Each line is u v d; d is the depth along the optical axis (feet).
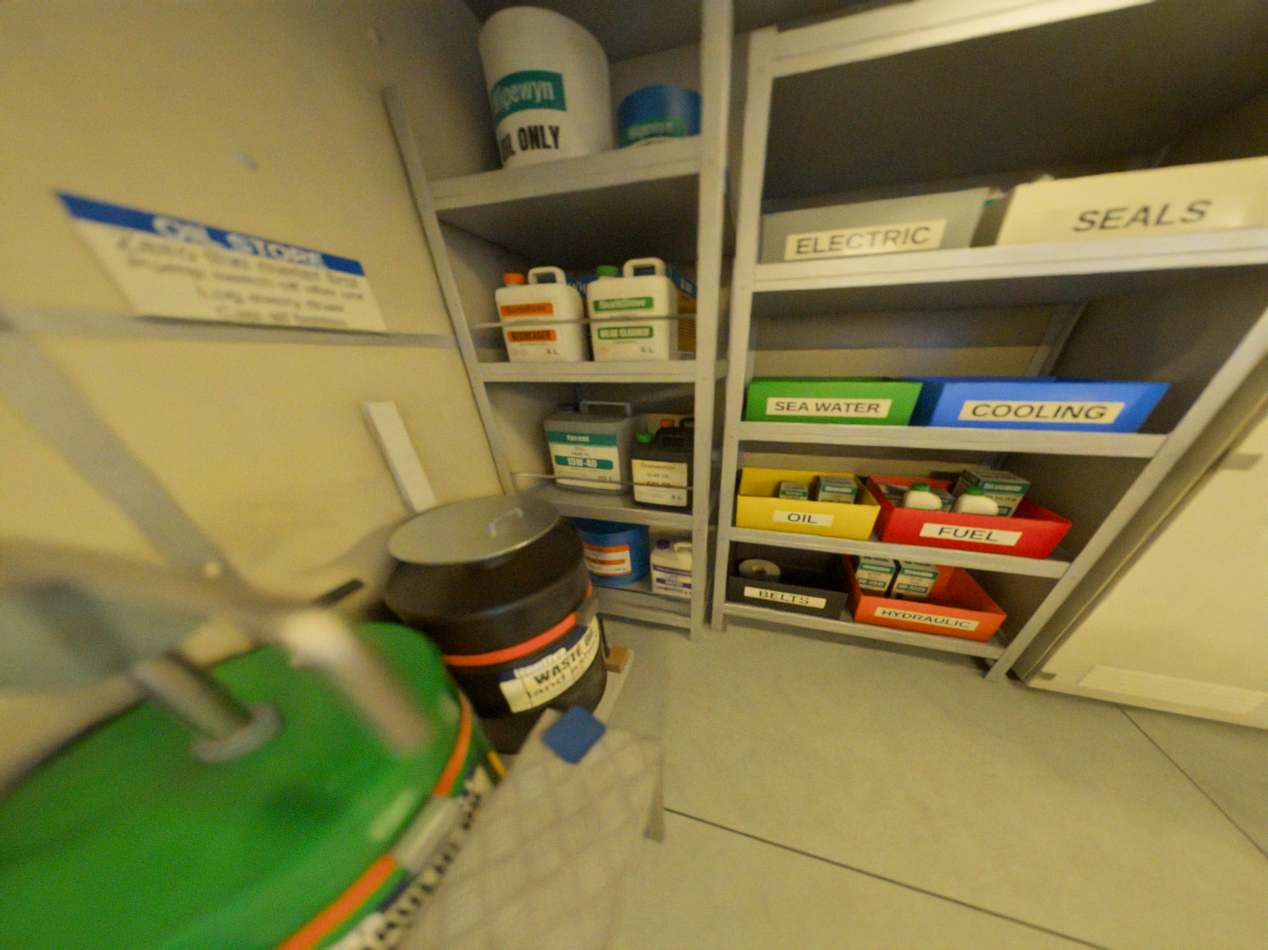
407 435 2.268
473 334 2.869
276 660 1.569
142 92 1.301
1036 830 2.277
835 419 2.650
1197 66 1.730
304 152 1.750
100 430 1.296
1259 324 1.753
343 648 0.555
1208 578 2.280
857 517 3.012
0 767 1.196
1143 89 1.877
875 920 1.922
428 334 2.484
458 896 1.276
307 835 0.986
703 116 1.729
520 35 2.090
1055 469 3.066
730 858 2.167
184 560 1.527
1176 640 2.540
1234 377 1.871
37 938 0.814
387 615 2.451
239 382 1.629
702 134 1.762
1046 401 2.262
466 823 1.575
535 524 2.171
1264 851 2.168
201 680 1.092
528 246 3.018
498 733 2.451
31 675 0.800
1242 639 2.418
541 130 2.299
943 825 2.307
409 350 2.377
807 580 4.259
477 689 2.170
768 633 3.931
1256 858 2.138
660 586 4.048
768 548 4.482
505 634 1.982
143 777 1.130
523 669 2.167
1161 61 1.698
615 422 3.308
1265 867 2.101
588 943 1.169
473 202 2.199
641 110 2.084
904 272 2.010
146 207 1.338
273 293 1.696
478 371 2.794
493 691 2.188
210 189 1.480
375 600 2.358
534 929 1.199
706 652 3.687
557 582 2.101
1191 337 2.190
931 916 1.933
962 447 2.389
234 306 1.579
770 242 2.221
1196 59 1.689
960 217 1.938
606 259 3.440
